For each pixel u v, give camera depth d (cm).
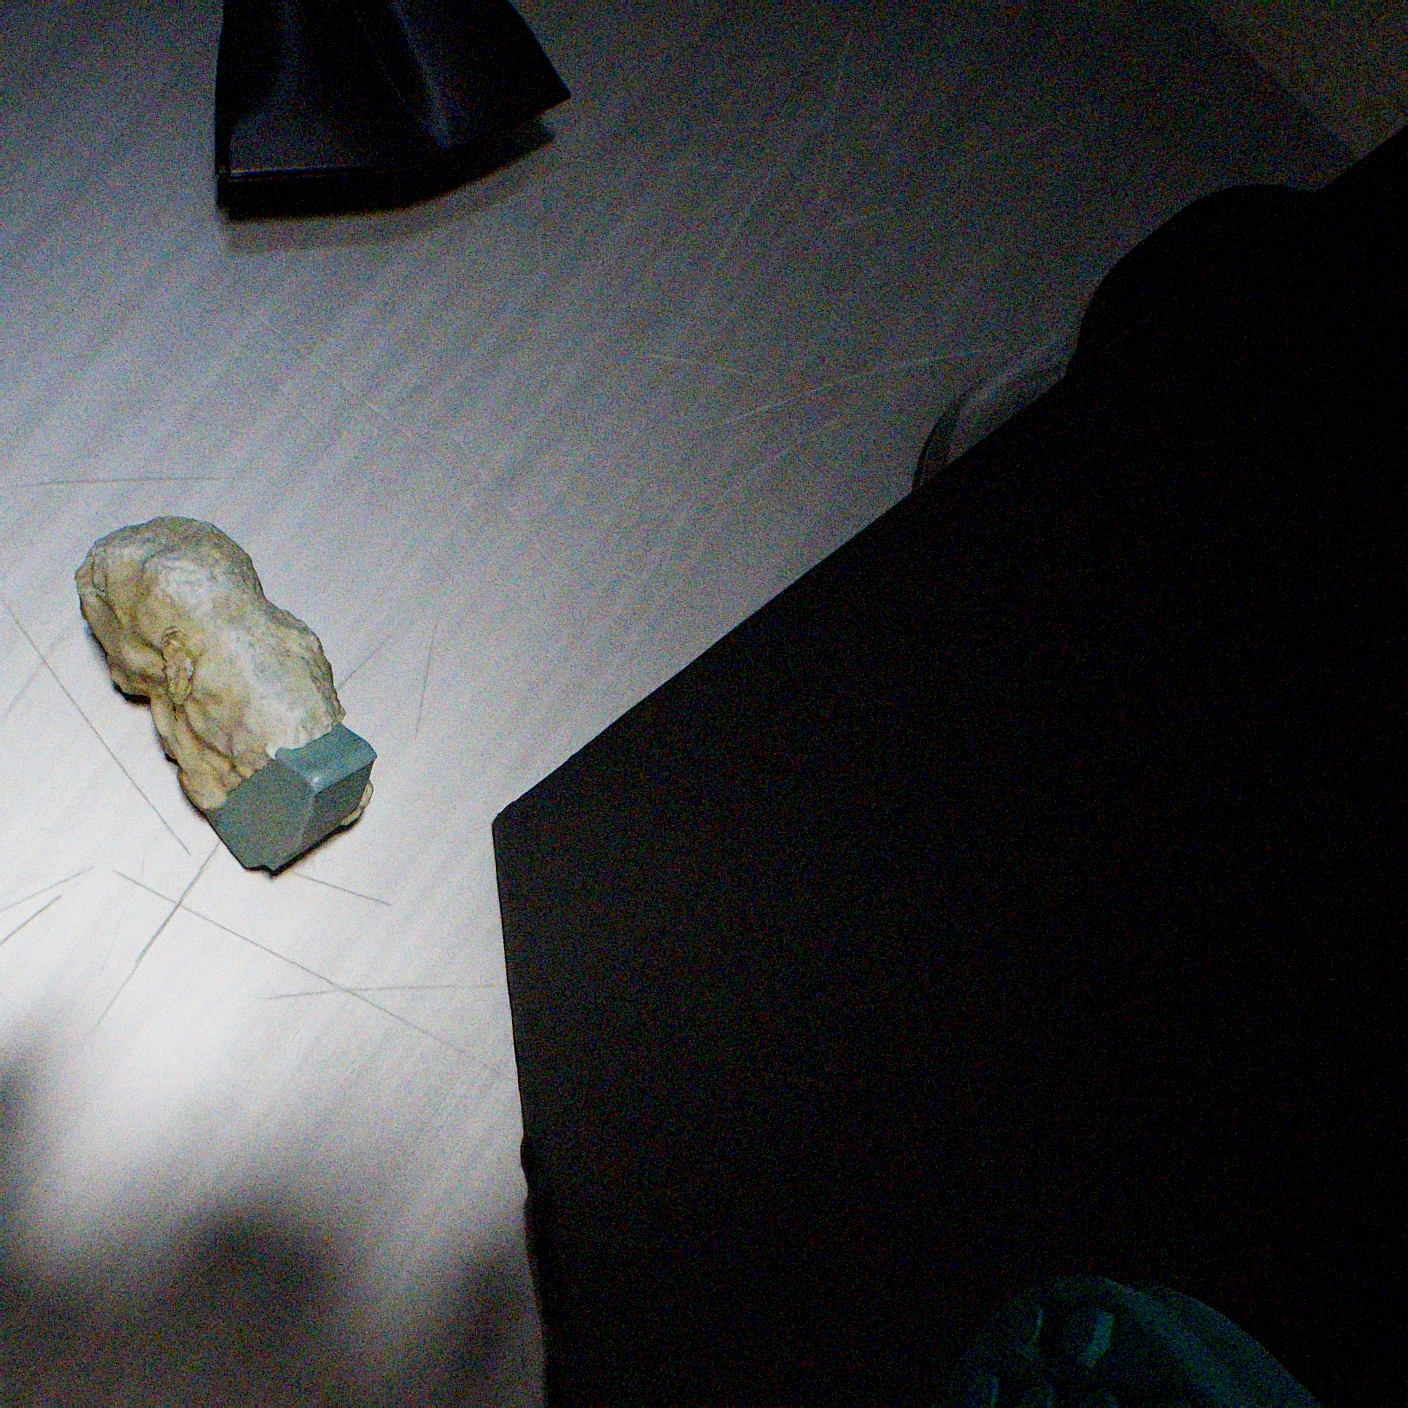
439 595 24.5
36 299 23.2
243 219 23.8
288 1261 24.1
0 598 23.2
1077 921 8.8
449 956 24.6
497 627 24.7
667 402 25.2
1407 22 134.7
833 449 25.7
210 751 22.1
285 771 21.0
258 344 23.9
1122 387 7.5
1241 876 7.3
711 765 14.5
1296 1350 7.2
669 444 25.2
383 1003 24.4
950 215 26.2
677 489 25.2
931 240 26.1
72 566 23.4
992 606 9.2
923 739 10.4
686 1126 16.5
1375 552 6.0
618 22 25.0
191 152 23.6
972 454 9.2
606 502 25.0
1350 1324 6.8
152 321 23.6
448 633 24.5
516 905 23.4
